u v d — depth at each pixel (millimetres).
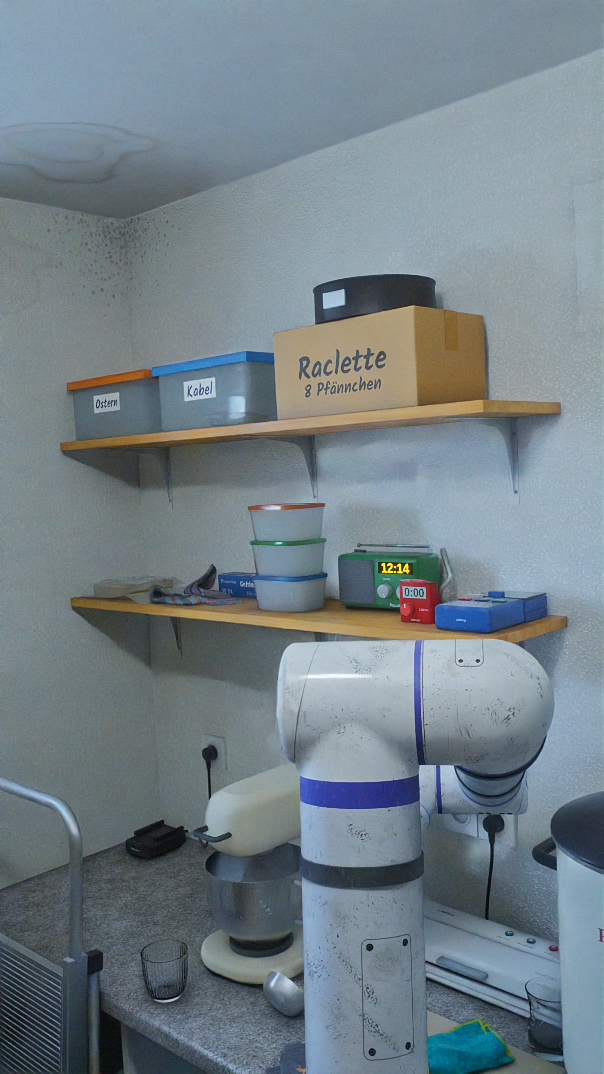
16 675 2303
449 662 1003
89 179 2159
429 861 2000
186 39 1492
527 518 1775
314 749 1018
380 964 979
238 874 1963
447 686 988
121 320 2510
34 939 2016
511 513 1797
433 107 1829
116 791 2517
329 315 1747
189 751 2513
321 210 2049
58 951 1959
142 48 1515
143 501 2556
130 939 1995
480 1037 1564
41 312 2340
